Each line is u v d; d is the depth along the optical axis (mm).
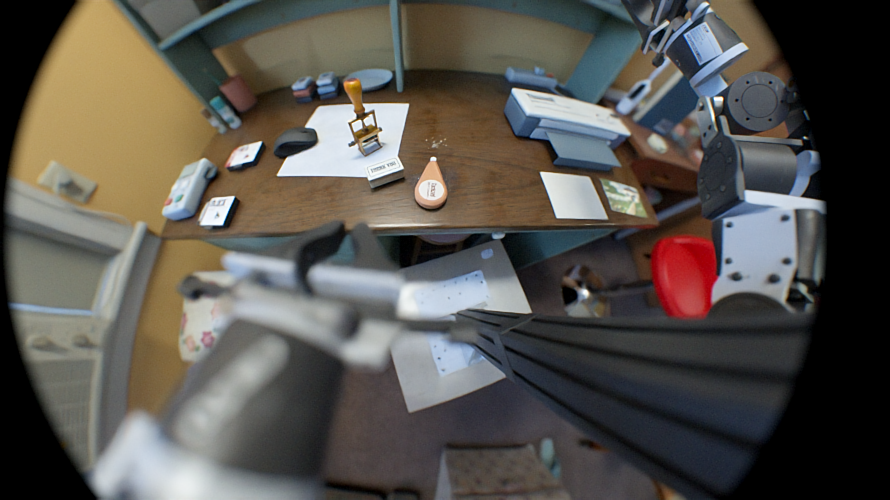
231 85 364
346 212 290
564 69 458
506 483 402
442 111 393
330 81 396
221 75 376
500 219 282
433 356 448
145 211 345
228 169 335
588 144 322
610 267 980
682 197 530
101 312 209
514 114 345
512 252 980
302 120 397
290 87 485
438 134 359
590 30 307
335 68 489
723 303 54
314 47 416
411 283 524
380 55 466
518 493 351
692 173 328
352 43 423
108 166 226
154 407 264
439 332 81
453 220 282
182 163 460
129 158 280
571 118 298
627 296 898
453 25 385
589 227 288
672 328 53
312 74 495
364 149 344
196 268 529
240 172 338
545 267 998
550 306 910
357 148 345
